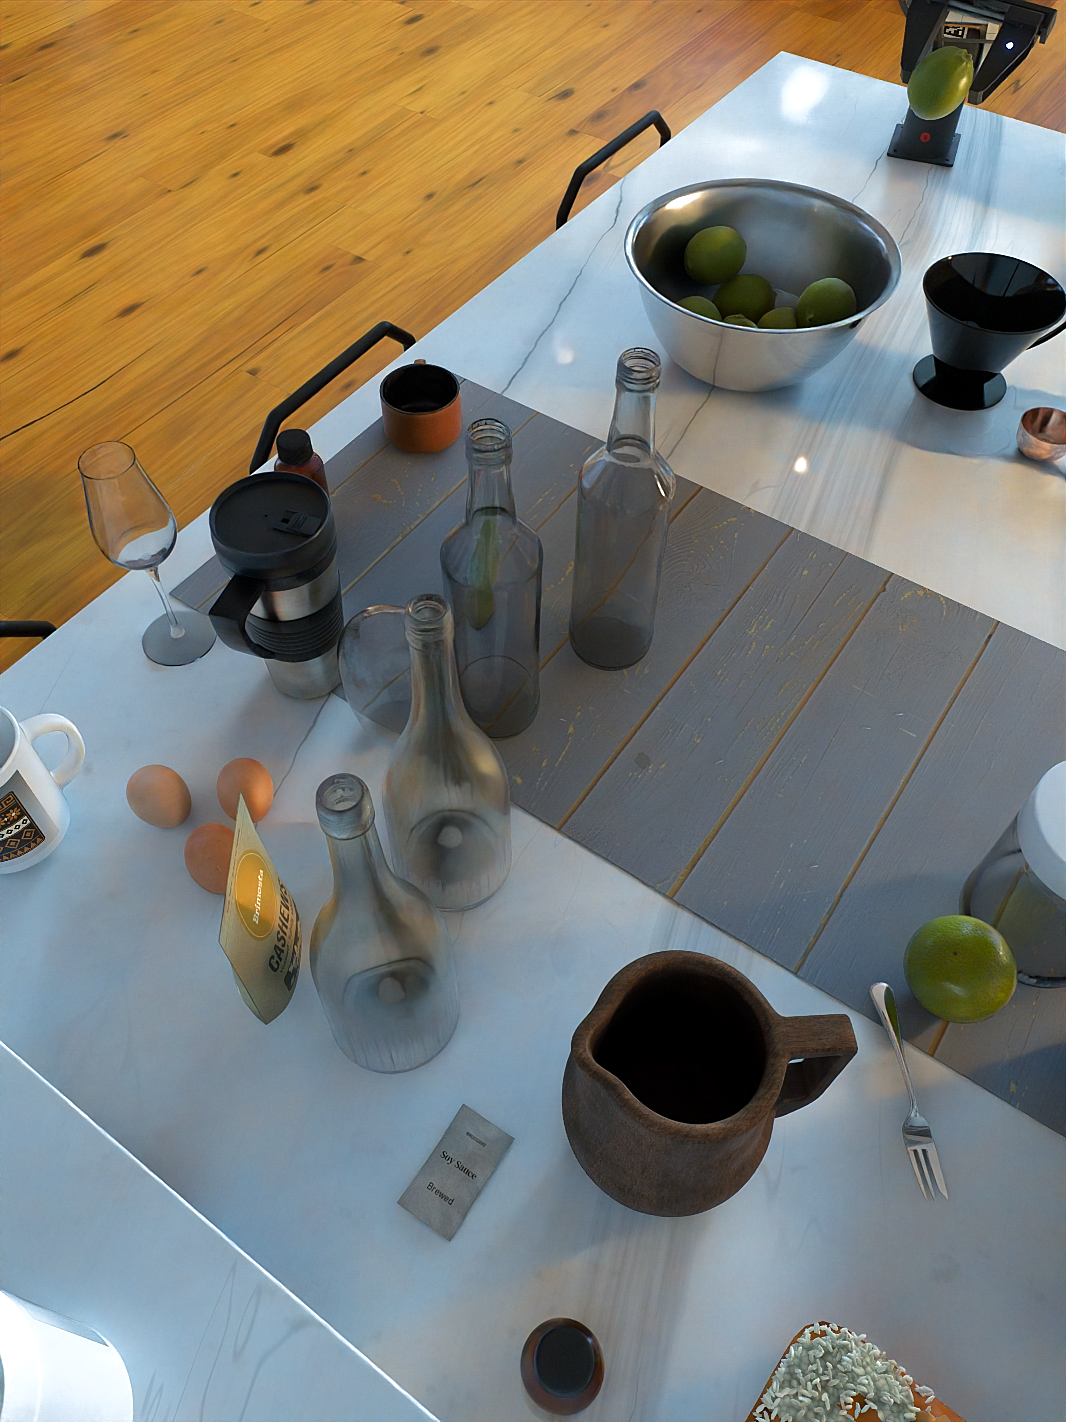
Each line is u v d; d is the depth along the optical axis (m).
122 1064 0.755
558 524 1.067
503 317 1.269
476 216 2.982
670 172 1.464
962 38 1.362
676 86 3.433
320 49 3.576
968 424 1.160
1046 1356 0.654
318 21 3.700
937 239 1.370
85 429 2.452
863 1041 0.767
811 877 0.841
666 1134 0.559
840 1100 0.742
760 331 1.038
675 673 0.959
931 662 0.967
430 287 2.783
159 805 0.835
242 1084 0.747
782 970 0.797
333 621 0.879
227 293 2.764
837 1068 0.618
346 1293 0.672
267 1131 0.729
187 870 0.844
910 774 0.897
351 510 1.078
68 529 2.266
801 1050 0.591
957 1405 0.639
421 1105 0.739
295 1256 0.684
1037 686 0.952
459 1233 0.693
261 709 0.935
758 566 1.035
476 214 2.987
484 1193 0.707
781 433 1.150
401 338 1.366
